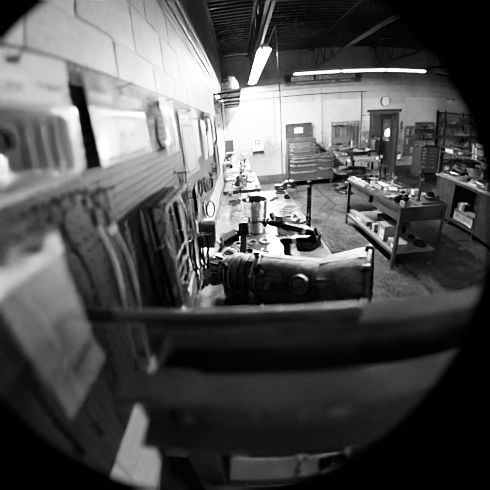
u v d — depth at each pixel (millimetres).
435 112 6910
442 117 6927
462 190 3744
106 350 535
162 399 273
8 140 285
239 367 401
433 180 6735
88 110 533
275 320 367
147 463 692
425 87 6679
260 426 332
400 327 342
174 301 823
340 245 3916
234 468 499
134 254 725
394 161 7656
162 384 293
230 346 384
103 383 504
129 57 831
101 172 579
